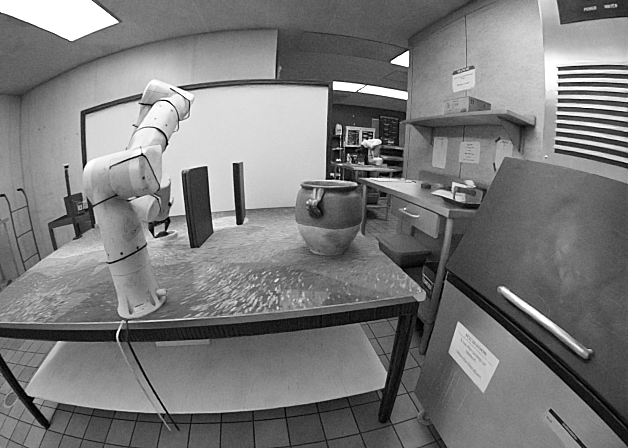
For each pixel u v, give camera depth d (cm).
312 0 139.6
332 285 78.1
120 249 49.4
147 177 46.7
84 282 68.4
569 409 35.1
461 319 73.9
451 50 153.3
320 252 99.2
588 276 37.5
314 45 235.4
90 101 155.7
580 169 47.5
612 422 24.2
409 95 228.1
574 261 41.4
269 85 143.3
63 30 63.8
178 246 104.5
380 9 150.8
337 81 394.1
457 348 75.7
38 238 183.3
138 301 55.7
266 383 96.8
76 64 124.0
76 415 74.2
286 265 89.9
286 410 109.3
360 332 130.7
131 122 123.5
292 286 76.5
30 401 52.5
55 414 67.6
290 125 158.9
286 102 151.4
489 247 64.4
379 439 96.6
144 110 61.1
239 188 128.4
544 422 40.9
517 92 111.0
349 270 88.1
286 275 82.9
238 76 201.3
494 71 122.0
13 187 131.8
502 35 103.7
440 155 198.8
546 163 53.1
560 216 46.9
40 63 80.2
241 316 61.8
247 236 118.2
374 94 478.9
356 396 119.3
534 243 52.0
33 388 56.7
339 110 610.2
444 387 82.2
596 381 29.2
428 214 124.6
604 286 33.7
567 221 44.9
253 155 160.5
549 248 47.9
